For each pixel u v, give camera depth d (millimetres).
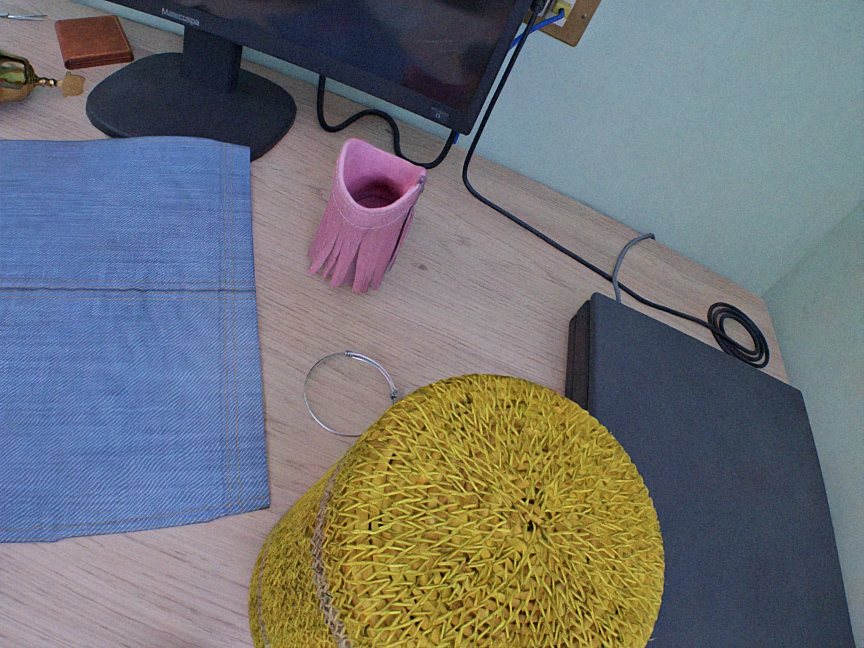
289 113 492
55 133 382
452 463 140
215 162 412
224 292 348
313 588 138
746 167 556
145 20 569
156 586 226
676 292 564
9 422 239
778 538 326
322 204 444
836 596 309
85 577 214
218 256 365
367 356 363
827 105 474
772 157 537
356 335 371
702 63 486
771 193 570
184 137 407
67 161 365
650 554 143
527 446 152
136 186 376
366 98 605
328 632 133
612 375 367
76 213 340
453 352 393
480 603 119
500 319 434
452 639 111
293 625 160
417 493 131
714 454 355
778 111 497
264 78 518
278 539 208
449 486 136
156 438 271
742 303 611
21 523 211
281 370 331
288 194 436
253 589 225
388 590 113
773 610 285
